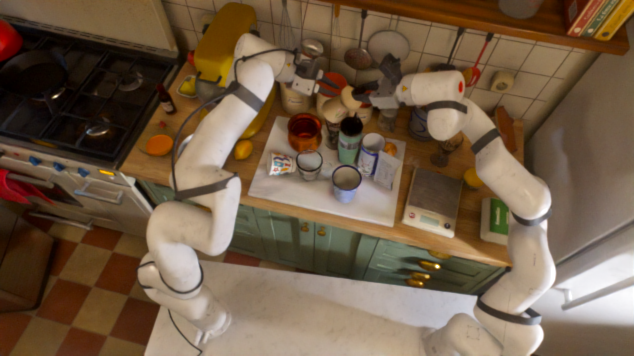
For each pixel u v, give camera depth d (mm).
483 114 933
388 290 1350
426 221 1265
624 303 1151
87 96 1555
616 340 1438
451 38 1309
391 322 1297
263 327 1276
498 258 1242
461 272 1512
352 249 1591
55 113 1350
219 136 817
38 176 1654
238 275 1359
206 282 1344
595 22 923
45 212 2126
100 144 1442
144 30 1568
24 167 1602
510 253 888
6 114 1496
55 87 1484
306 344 1254
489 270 1414
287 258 1904
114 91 1524
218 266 1373
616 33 967
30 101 1532
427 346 1216
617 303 1163
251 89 816
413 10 991
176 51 1625
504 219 1233
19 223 1868
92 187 1608
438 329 1182
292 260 1911
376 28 1347
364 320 1297
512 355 932
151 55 1636
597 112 1146
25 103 1526
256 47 882
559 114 1378
